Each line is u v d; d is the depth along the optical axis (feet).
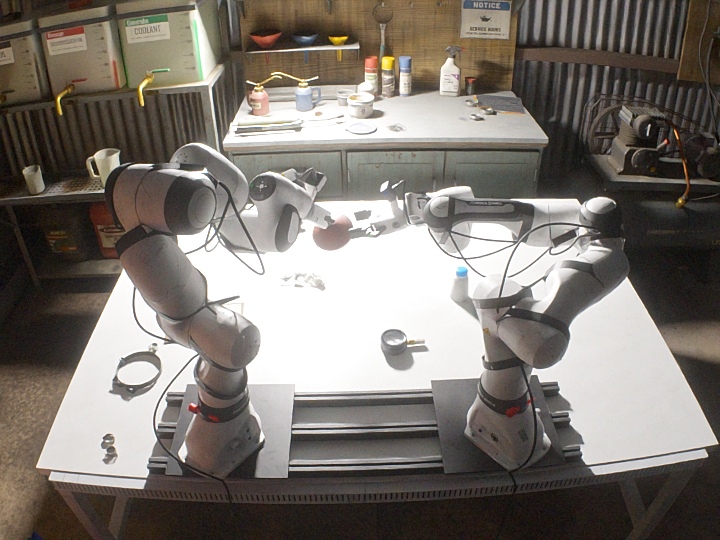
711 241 9.093
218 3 8.972
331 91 9.428
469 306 5.791
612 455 4.199
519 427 4.031
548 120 10.331
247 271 6.354
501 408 4.040
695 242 9.118
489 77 9.401
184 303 3.269
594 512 6.128
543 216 4.420
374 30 8.925
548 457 4.106
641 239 9.049
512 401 4.016
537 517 6.156
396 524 6.196
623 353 5.144
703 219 8.829
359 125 8.112
